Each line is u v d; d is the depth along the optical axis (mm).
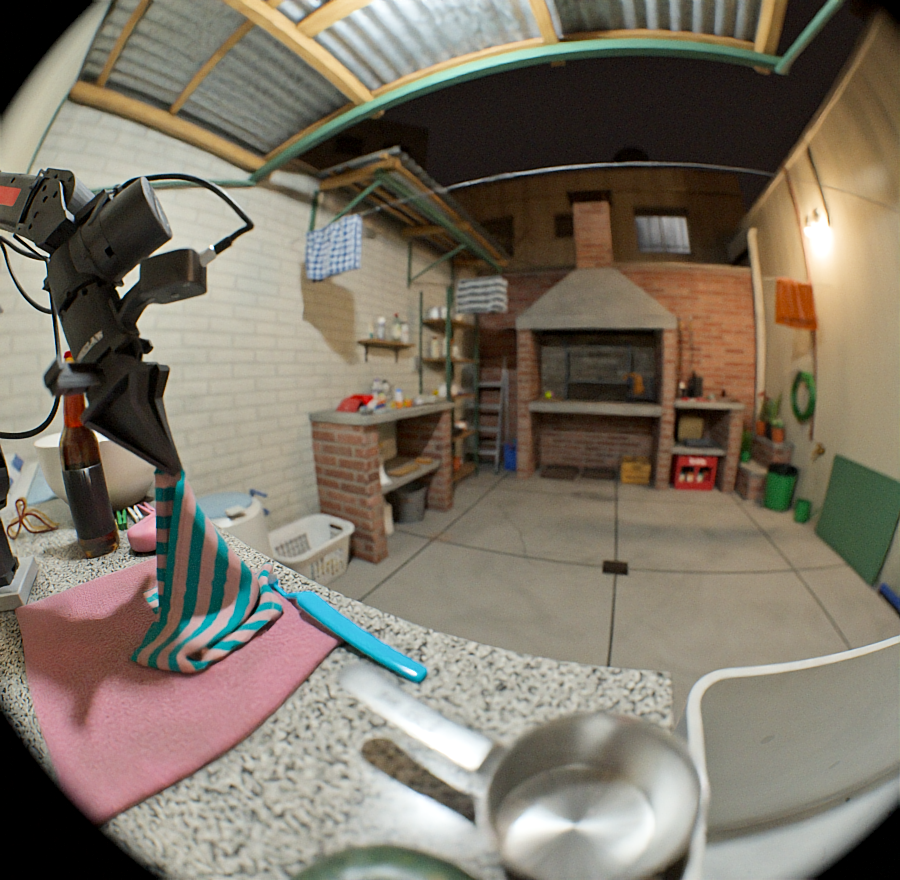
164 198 771
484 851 55
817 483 1739
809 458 1901
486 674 173
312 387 1773
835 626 744
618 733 92
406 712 100
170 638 131
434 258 2966
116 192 106
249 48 474
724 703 135
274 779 73
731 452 2568
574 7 484
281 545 1540
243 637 161
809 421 1937
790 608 990
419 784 91
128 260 131
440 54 719
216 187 160
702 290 3041
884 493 918
